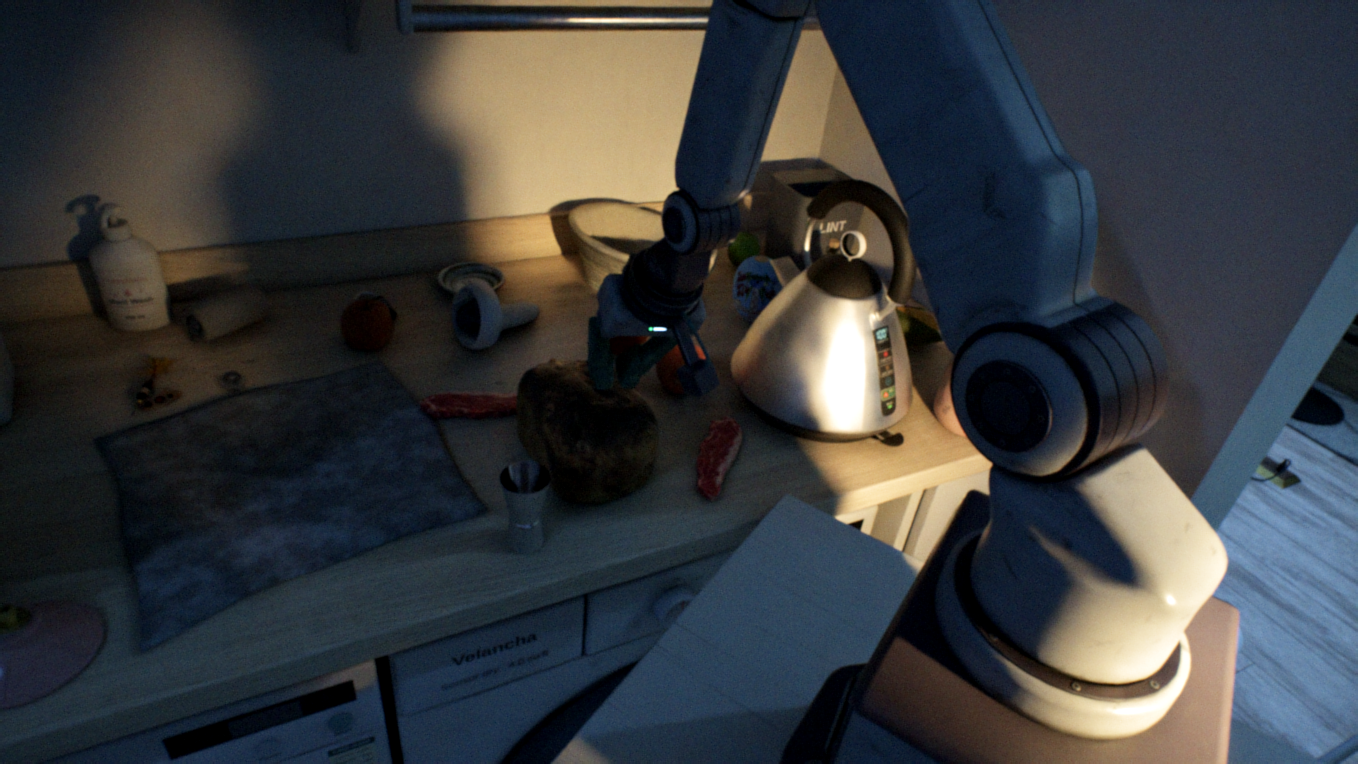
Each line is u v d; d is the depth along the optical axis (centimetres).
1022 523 39.1
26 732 58.8
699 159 56.6
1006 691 40.0
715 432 93.9
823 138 143.2
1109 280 98.6
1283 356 84.0
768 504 86.0
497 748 93.8
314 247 112.8
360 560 74.7
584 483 81.1
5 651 60.9
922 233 41.4
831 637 69.7
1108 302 39.5
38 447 83.4
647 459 83.5
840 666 67.3
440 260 122.1
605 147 126.1
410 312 111.9
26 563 71.2
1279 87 78.9
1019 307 37.8
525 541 76.6
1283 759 63.8
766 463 91.6
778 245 132.2
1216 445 90.4
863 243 90.7
